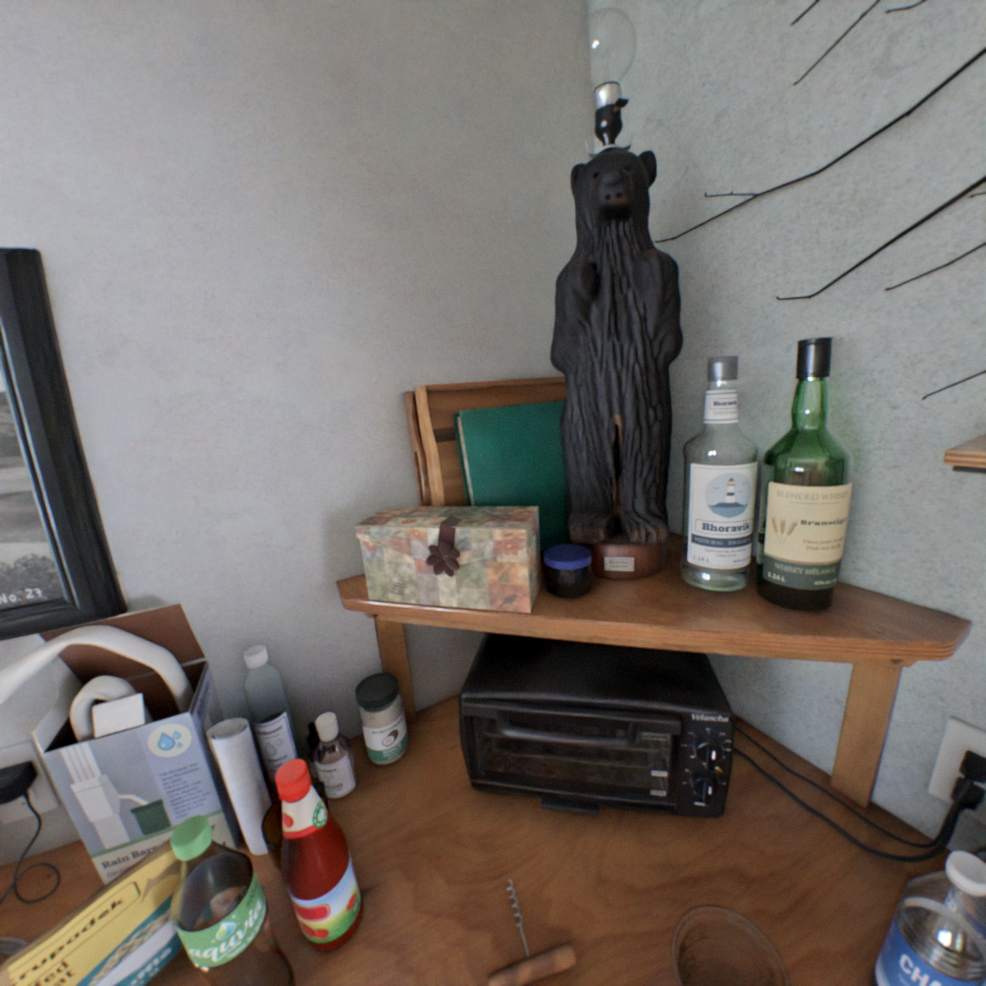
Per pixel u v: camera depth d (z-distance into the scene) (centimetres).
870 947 36.3
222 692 60.0
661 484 57.1
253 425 56.8
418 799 58.4
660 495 57.6
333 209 57.1
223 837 50.7
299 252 56.0
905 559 45.1
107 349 47.8
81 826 43.2
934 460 41.5
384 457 66.3
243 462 56.9
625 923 41.5
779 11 45.5
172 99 46.5
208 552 56.5
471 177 65.7
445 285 66.6
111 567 49.1
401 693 71.8
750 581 53.8
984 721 40.1
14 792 45.5
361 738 70.5
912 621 41.3
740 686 67.3
